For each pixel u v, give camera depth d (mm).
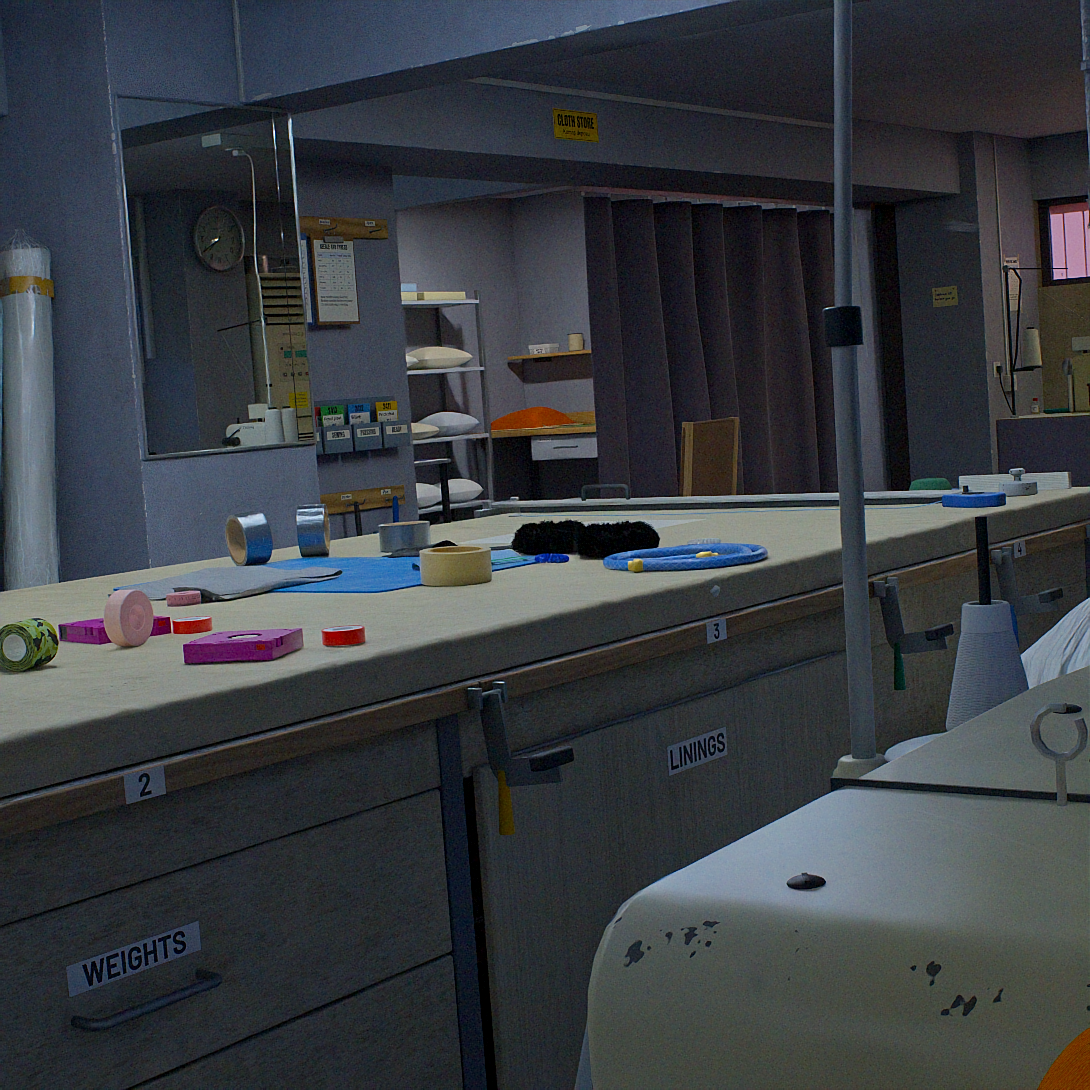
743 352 9832
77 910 1843
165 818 1933
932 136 10277
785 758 2871
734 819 2755
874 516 3529
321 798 2112
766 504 3971
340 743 2058
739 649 2803
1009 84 8761
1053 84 8857
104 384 5404
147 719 1877
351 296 7209
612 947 338
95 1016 1858
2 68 5513
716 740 2716
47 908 1816
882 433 10708
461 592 2717
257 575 3106
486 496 12031
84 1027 1823
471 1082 2311
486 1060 2681
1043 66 8276
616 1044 334
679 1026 325
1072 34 7483
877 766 897
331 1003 2132
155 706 1888
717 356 9526
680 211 9239
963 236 10557
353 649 2177
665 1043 327
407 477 7531
